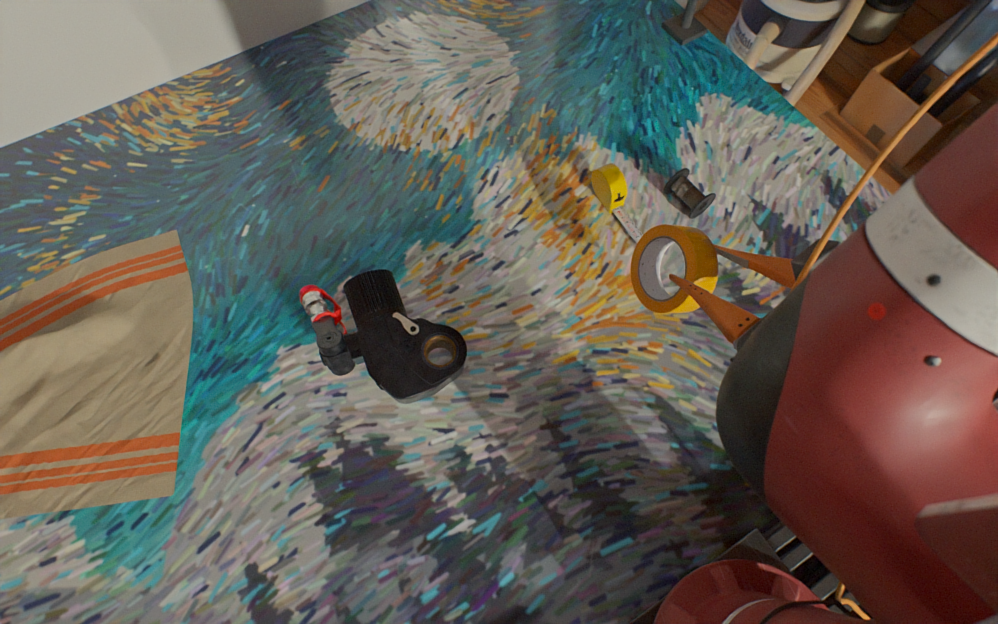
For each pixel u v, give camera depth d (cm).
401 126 94.7
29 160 92.0
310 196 88.8
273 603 65.0
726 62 100.8
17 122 91.6
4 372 75.4
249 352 78.0
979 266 24.9
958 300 25.8
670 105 96.5
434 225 86.5
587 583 65.8
